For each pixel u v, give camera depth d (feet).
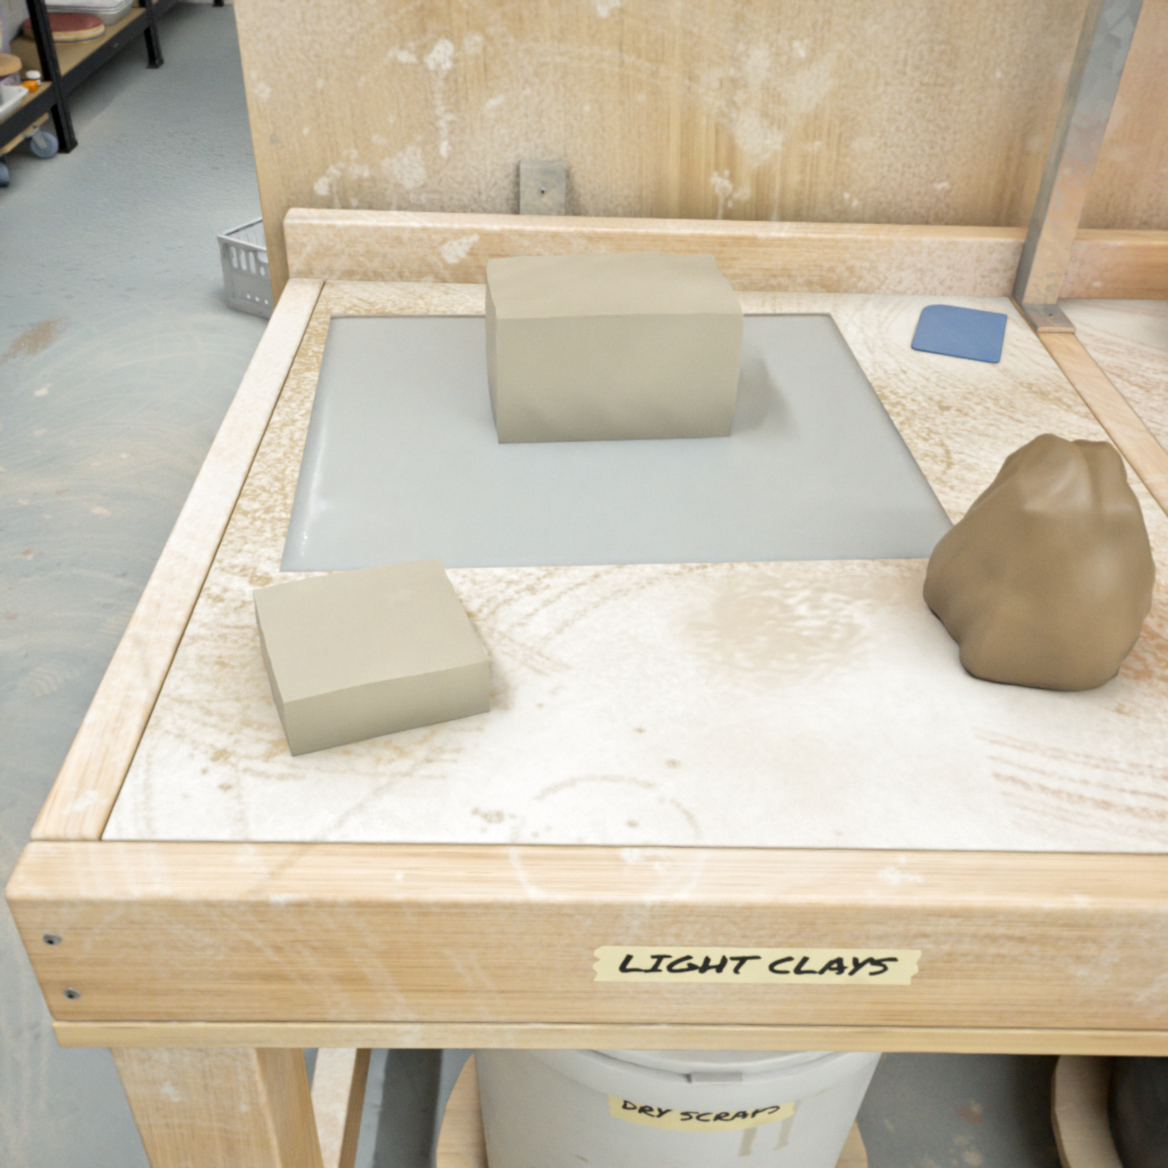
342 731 1.930
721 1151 2.697
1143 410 2.966
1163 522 2.563
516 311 2.586
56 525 6.989
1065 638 2.019
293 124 3.361
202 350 8.843
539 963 1.802
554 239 3.390
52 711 5.751
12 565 6.667
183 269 10.017
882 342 3.233
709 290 2.686
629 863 1.767
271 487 2.560
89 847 1.760
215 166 12.104
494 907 1.723
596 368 2.645
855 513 2.552
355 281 3.444
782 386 3.009
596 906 1.724
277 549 2.380
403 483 2.589
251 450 2.672
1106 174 3.474
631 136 3.391
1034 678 2.090
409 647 1.968
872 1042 1.934
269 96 3.315
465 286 3.442
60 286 9.657
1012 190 3.498
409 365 3.035
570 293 2.664
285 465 2.633
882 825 1.850
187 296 9.591
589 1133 2.747
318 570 2.328
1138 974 1.833
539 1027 1.901
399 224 3.363
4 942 4.711
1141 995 1.865
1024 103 3.354
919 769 1.949
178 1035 1.898
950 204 3.519
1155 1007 1.884
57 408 8.083
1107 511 1.975
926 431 2.848
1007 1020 1.902
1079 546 1.971
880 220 3.545
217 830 1.799
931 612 2.285
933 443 2.803
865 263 3.444
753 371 3.070
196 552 2.355
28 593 6.472
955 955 1.801
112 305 9.407
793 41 3.249
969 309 3.408
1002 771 1.952
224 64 15.196
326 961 1.792
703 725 2.015
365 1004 1.857
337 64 3.269
